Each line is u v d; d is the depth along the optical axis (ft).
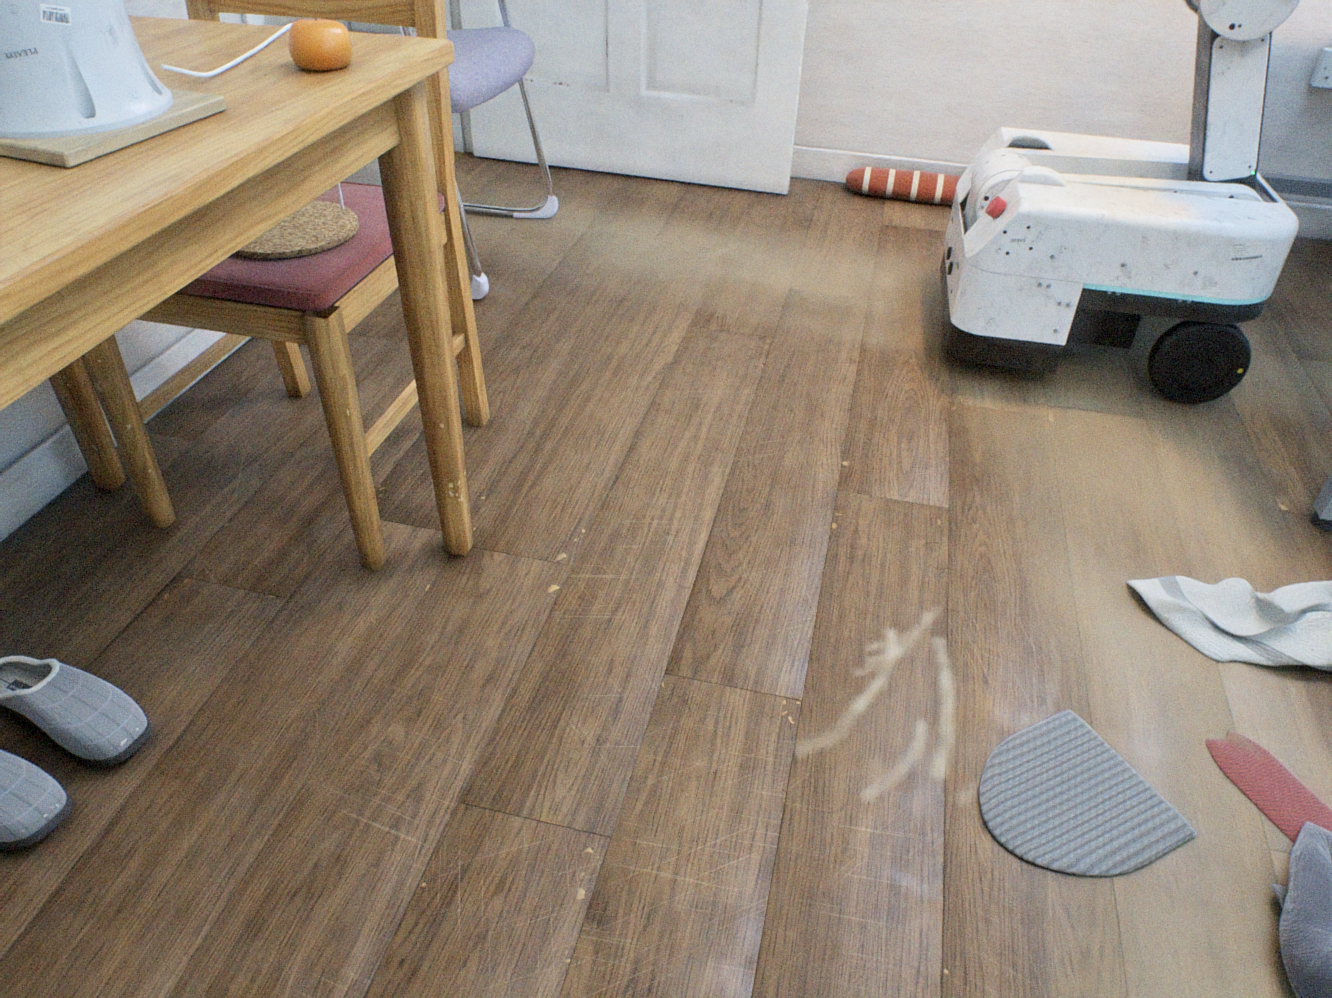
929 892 3.521
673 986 3.221
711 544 5.061
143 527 5.027
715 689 4.270
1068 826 3.727
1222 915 3.474
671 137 9.141
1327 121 8.260
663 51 8.698
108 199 2.233
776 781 3.891
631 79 8.916
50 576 4.708
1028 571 4.965
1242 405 6.368
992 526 5.254
